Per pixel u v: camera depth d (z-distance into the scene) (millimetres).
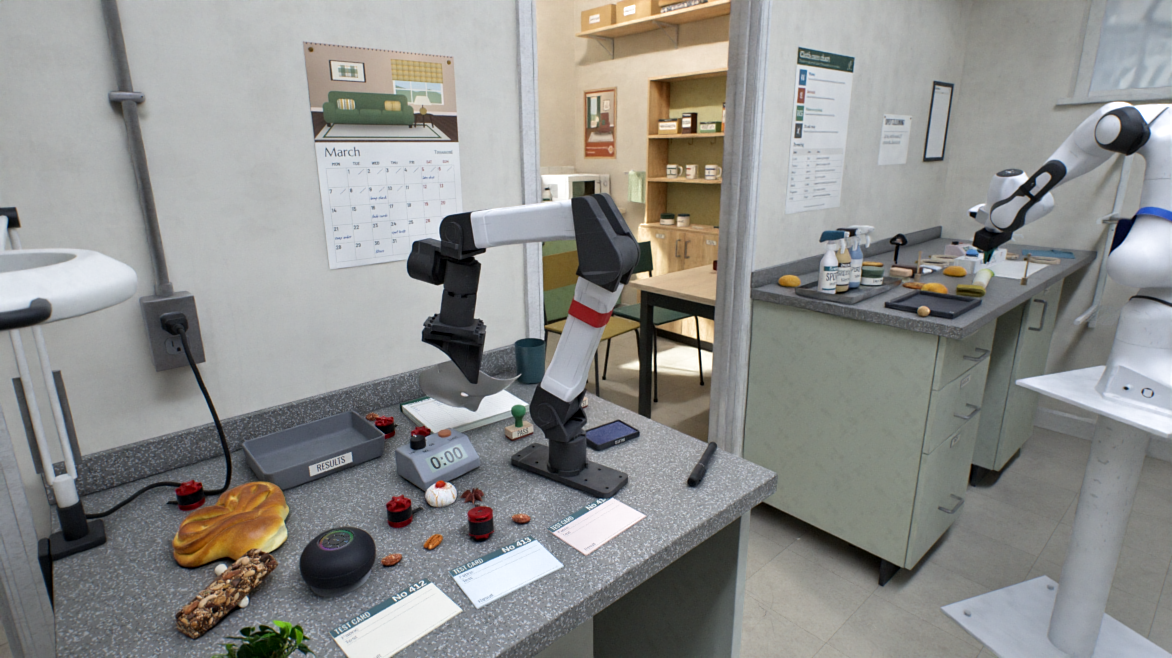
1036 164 2893
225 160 1009
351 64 1110
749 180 2008
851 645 1734
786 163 2143
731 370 2196
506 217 906
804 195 2261
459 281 969
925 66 2755
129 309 961
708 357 4141
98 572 776
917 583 1977
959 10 2888
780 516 2345
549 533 844
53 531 863
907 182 2868
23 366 774
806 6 2040
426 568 776
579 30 5047
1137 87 2682
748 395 2231
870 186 2617
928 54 2752
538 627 679
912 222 3001
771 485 984
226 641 664
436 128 1243
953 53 2938
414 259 997
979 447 2487
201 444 1049
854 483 1974
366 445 1032
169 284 970
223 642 662
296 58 1050
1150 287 1420
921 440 1788
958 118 3102
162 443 1009
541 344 1414
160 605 718
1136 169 2632
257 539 792
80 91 874
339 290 1177
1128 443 1502
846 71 2292
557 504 913
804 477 2113
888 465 1877
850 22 2248
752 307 2175
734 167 2023
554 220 872
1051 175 1654
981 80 3000
